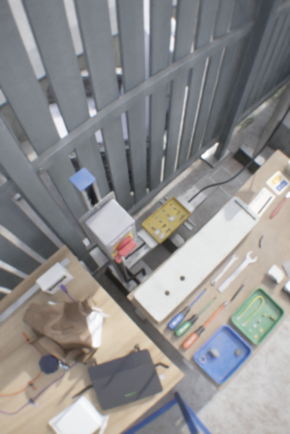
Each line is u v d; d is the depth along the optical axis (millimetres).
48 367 842
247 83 1448
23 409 891
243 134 2283
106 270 1828
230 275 1114
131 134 1196
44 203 921
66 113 836
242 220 1122
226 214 1132
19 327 1006
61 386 928
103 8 637
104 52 758
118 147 1197
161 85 1029
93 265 1761
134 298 1088
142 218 2023
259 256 1139
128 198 1670
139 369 923
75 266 1095
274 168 1291
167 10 789
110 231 729
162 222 1478
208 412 1545
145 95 1006
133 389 897
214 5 914
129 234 786
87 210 757
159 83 1010
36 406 897
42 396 912
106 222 738
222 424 1511
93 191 739
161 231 1467
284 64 1969
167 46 927
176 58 1016
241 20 1110
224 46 1124
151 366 927
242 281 1104
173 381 935
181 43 966
